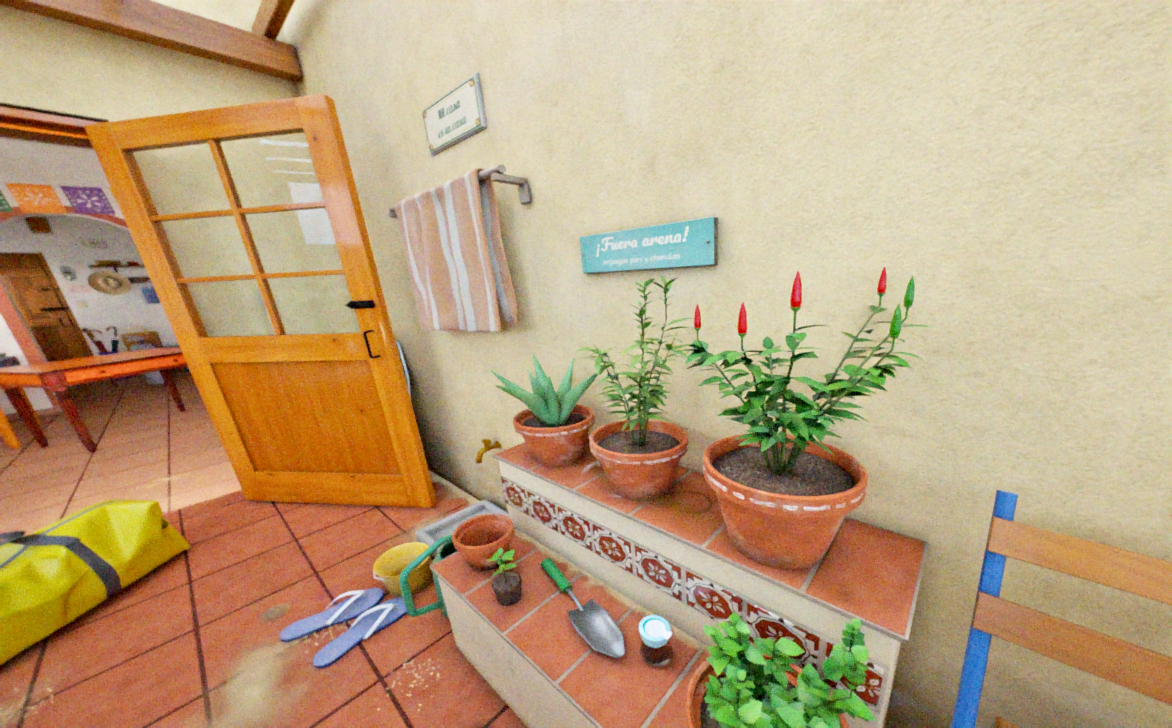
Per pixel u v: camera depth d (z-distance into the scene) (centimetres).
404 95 127.0
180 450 257.1
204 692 98.2
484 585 91.4
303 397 165.8
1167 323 43.6
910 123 52.3
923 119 51.4
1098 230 44.8
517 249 112.4
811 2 55.3
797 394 49.6
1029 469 54.6
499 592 83.2
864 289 61.0
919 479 63.6
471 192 103.1
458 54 105.1
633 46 73.6
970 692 48.4
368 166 157.7
